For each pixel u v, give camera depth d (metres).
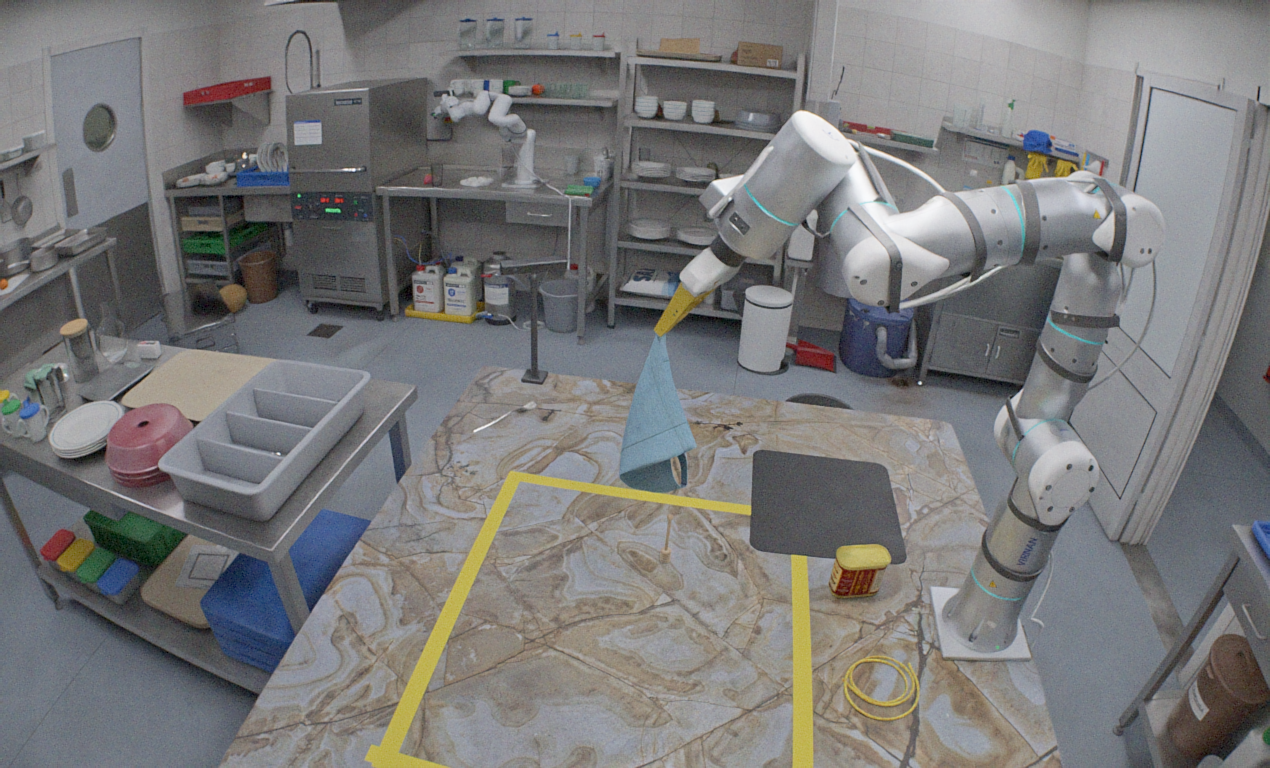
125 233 3.771
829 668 1.097
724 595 1.245
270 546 1.235
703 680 1.071
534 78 4.077
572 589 1.236
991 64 3.511
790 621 1.192
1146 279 2.590
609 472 1.556
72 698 1.583
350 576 1.204
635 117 3.801
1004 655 1.095
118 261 3.756
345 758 0.867
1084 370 0.926
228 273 4.382
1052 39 3.329
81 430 1.438
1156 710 1.643
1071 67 3.382
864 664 1.104
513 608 1.183
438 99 4.230
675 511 1.451
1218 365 2.210
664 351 1.103
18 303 2.891
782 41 3.720
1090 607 2.351
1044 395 0.974
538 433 1.673
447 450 1.585
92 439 1.390
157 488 1.334
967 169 3.862
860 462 1.641
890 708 1.018
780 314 3.763
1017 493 0.998
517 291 4.789
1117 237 0.753
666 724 0.991
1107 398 2.902
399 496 1.424
